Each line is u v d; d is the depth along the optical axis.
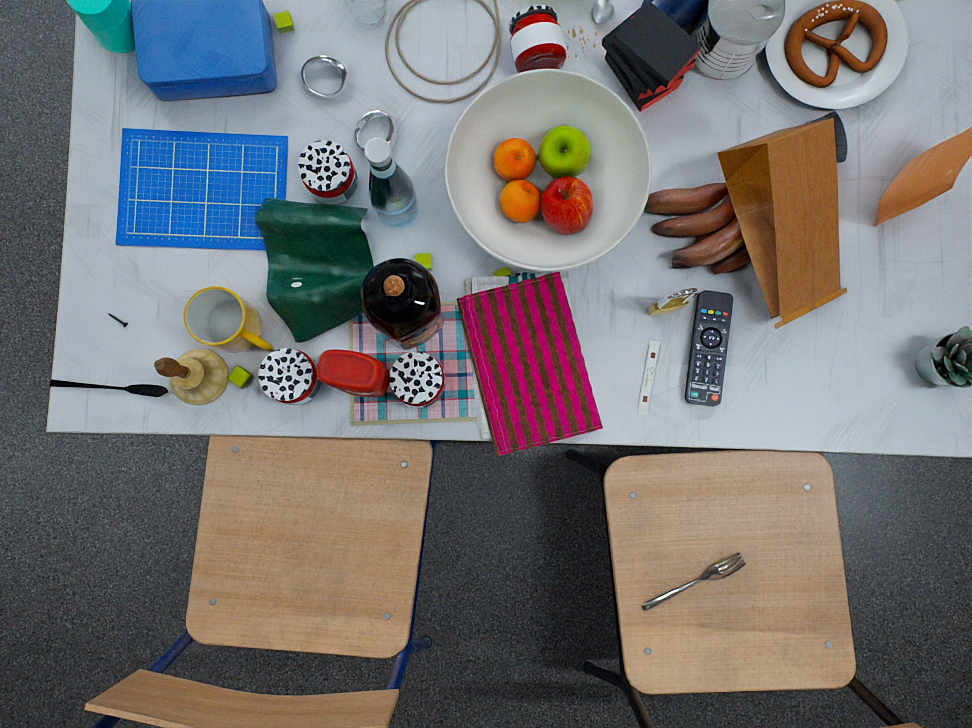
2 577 1.946
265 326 1.265
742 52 1.223
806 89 1.289
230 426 1.246
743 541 1.504
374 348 1.257
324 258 1.267
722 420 1.245
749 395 1.250
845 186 1.288
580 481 1.966
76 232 1.282
